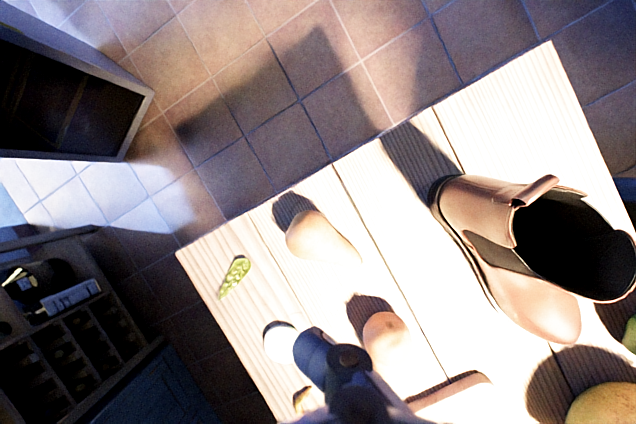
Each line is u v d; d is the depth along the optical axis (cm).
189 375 145.8
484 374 33.4
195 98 119.6
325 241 27.8
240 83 115.6
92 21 120.2
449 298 32.4
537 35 97.3
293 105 114.1
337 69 109.0
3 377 99.8
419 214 31.1
